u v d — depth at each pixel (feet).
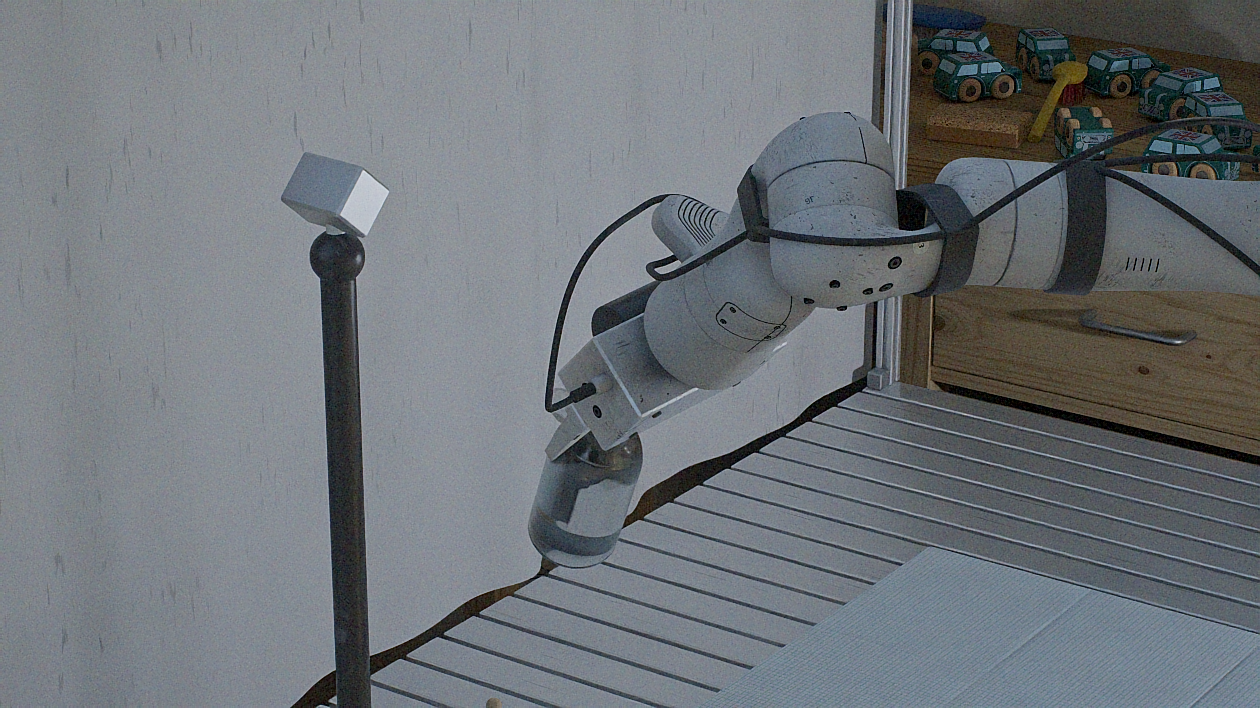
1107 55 11.324
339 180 4.554
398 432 7.899
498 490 8.352
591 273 8.557
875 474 9.277
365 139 7.536
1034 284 5.127
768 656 8.041
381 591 8.005
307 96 7.343
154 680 7.241
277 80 7.213
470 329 8.110
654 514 8.973
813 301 5.024
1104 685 7.873
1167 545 8.754
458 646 8.099
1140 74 11.344
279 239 7.340
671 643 8.144
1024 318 10.664
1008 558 8.663
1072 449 9.478
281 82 7.231
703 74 8.893
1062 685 7.873
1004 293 10.683
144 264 6.898
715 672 7.948
